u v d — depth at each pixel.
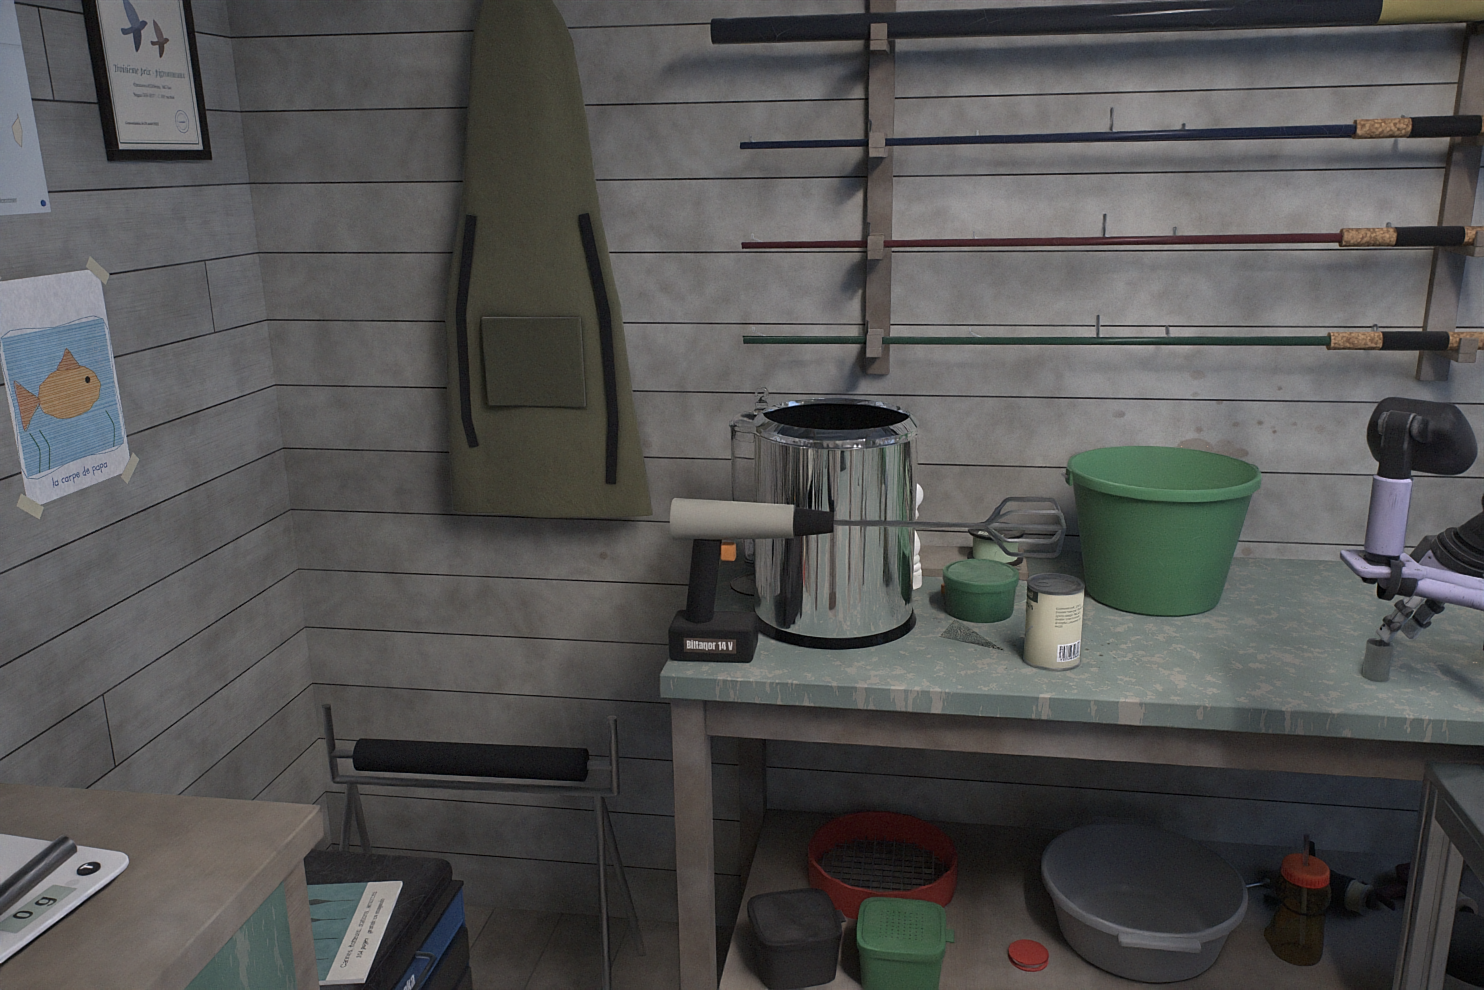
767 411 1.701
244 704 2.115
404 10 1.962
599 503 2.061
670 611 2.179
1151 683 1.521
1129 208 1.869
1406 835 2.074
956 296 1.946
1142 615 1.742
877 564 1.621
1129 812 2.144
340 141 2.039
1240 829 2.119
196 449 1.957
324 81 2.015
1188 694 1.489
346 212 2.071
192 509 1.951
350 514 2.229
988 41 1.836
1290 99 1.792
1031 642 1.568
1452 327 1.824
